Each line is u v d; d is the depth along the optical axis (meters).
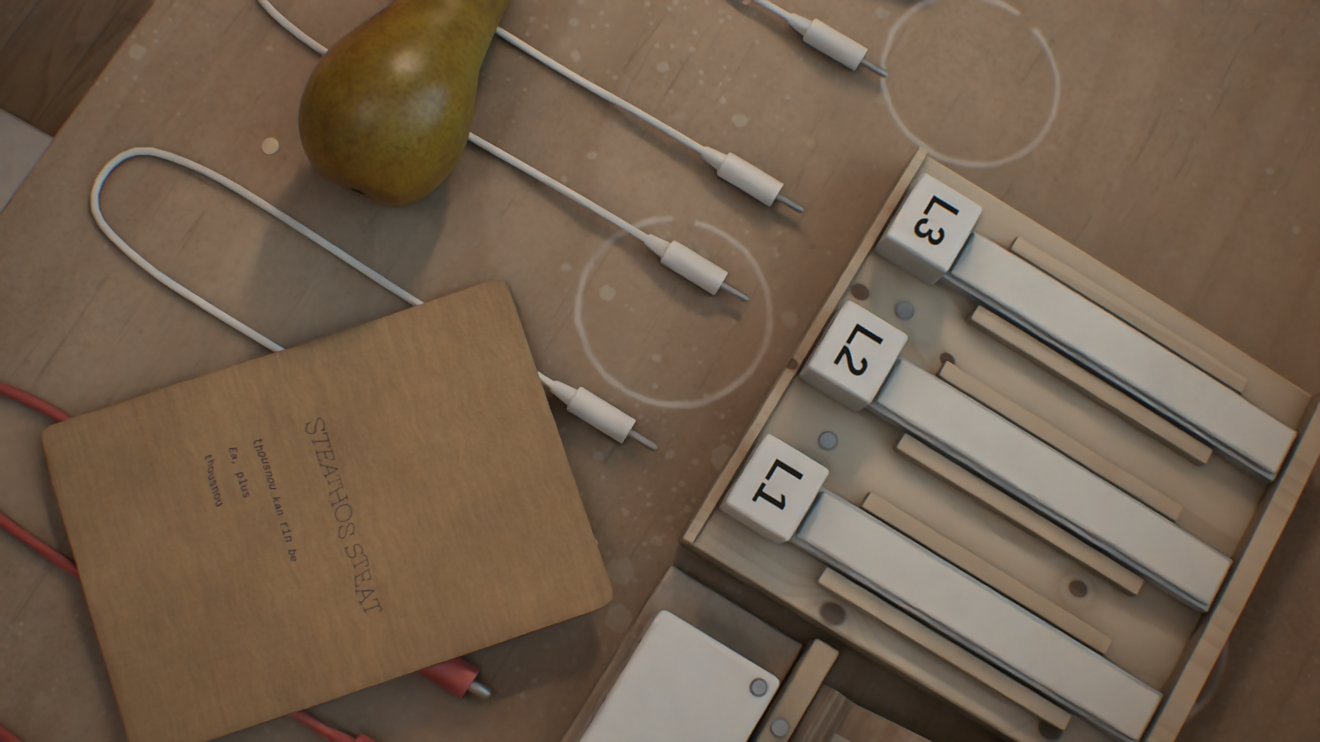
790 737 0.624
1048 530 0.614
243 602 0.608
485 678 0.620
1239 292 0.672
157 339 0.636
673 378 0.648
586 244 0.656
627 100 0.669
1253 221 0.679
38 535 0.618
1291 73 0.694
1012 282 0.626
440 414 0.627
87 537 0.610
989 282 0.625
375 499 0.619
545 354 0.646
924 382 0.616
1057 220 0.672
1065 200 0.674
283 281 0.644
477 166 0.659
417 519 0.616
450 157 0.614
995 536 0.619
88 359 0.632
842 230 0.665
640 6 0.677
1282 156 0.686
